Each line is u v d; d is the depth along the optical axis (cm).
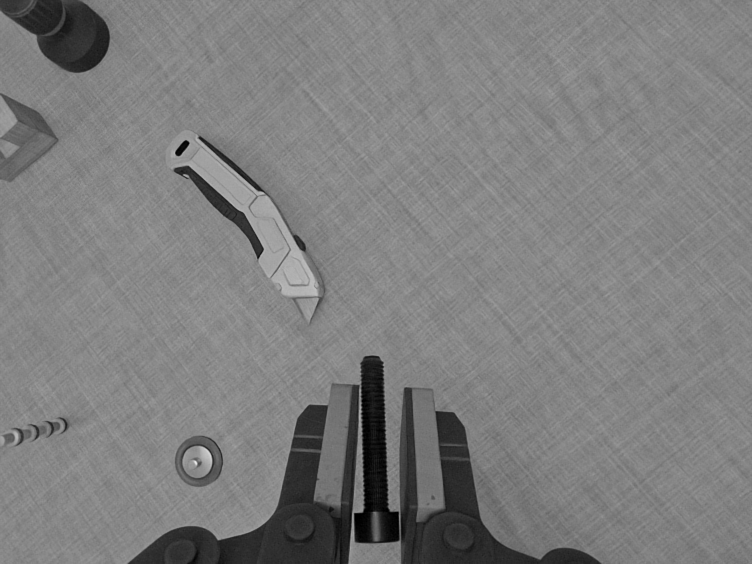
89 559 46.6
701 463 39.7
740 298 40.0
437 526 9.5
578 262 42.0
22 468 48.1
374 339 44.0
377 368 13.2
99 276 48.3
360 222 44.9
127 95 49.0
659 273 41.0
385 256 44.4
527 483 41.5
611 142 42.2
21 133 46.5
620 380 40.9
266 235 43.8
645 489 40.1
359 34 46.0
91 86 49.7
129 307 47.6
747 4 41.4
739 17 41.4
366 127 45.4
